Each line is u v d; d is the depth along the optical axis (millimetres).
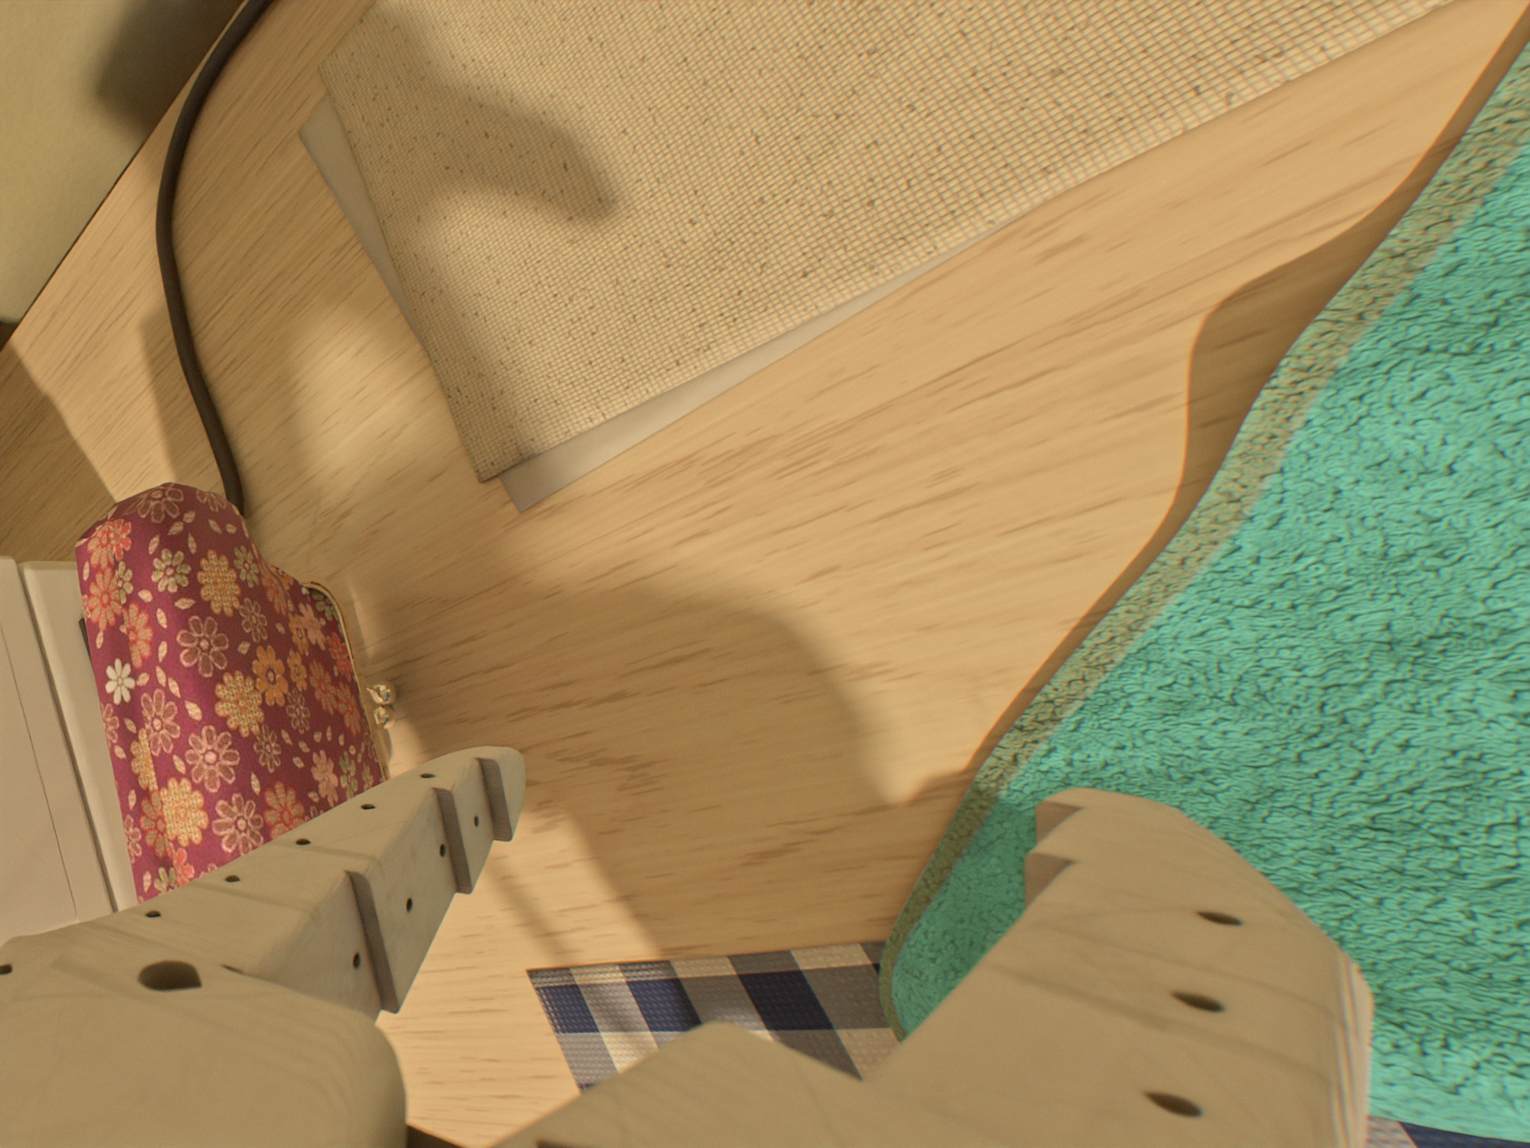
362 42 239
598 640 196
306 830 89
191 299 304
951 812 150
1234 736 120
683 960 185
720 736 178
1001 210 140
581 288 195
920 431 150
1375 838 108
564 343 198
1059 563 138
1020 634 142
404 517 237
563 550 202
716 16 171
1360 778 110
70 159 343
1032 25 136
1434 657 106
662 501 184
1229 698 121
